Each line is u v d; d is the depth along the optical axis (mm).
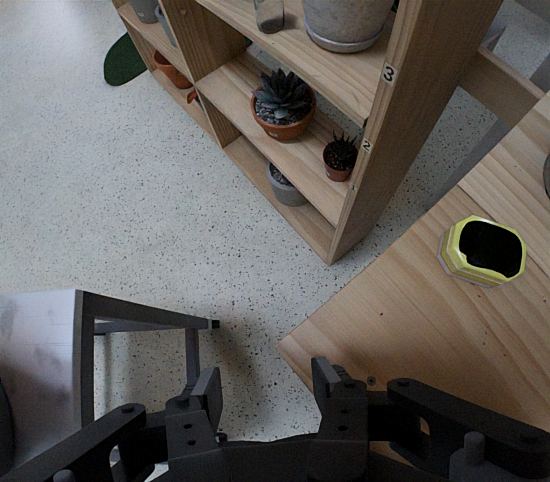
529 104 332
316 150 732
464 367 223
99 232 1114
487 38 917
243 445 79
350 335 239
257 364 927
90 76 1398
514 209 258
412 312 240
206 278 1025
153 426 96
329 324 243
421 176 1075
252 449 75
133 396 921
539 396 208
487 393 214
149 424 98
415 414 98
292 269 1011
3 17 1763
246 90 809
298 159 728
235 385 912
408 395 94
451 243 226
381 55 374
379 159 421
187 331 774
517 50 1243
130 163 1199
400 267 252
